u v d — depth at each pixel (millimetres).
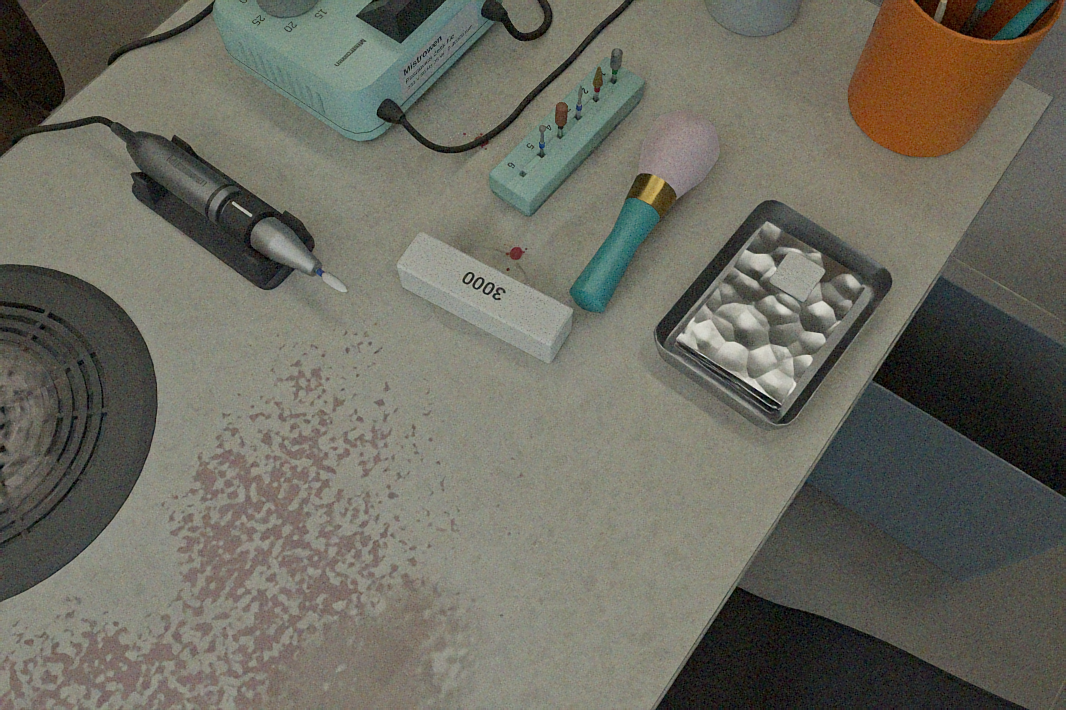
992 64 491
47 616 456
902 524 1222
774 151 570
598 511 479
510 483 484
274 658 448
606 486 484
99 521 473
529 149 548
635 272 535
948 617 1231
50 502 476
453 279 504
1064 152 1533
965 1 552
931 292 1079
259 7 549
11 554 465
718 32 608
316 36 540
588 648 451
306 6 543
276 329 519
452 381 507
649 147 531
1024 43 480
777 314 508
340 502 480
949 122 535
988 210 1487
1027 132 577
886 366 1239
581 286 507
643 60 598
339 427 496
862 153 570
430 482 484
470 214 551
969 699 506
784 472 488
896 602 1238
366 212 551
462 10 556
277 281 527
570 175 561
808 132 576
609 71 571
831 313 509
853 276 518
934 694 534
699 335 503
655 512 479
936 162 567
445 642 452
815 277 515
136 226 546
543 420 499
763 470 488
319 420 498
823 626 668
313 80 532
